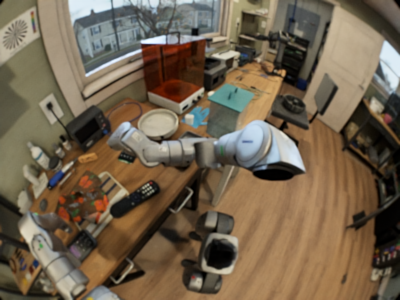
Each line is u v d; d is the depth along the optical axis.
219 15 1.024
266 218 1.146
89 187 0.370
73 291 0.089
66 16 0.243
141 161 0.306
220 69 0.892
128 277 0.577
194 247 1.002
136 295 0.706
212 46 1.126
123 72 0.586
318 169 1.465
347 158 1.588
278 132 0.179
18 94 0.225
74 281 0.100
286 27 2.338
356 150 1.476
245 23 1.406
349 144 1.530
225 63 1.000
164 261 0.918
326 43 1.255
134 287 0.749
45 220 0.163
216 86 0.949
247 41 1.752
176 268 0.889
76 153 0.485
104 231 0.328
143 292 0.733
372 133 1.469
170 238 1.037
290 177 0.179
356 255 0.720
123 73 0.589
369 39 0.617
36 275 0.211
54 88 0.366
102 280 0.244
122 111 0.645
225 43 1.273
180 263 0.917
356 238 0.854
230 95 0.504
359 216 1.001
